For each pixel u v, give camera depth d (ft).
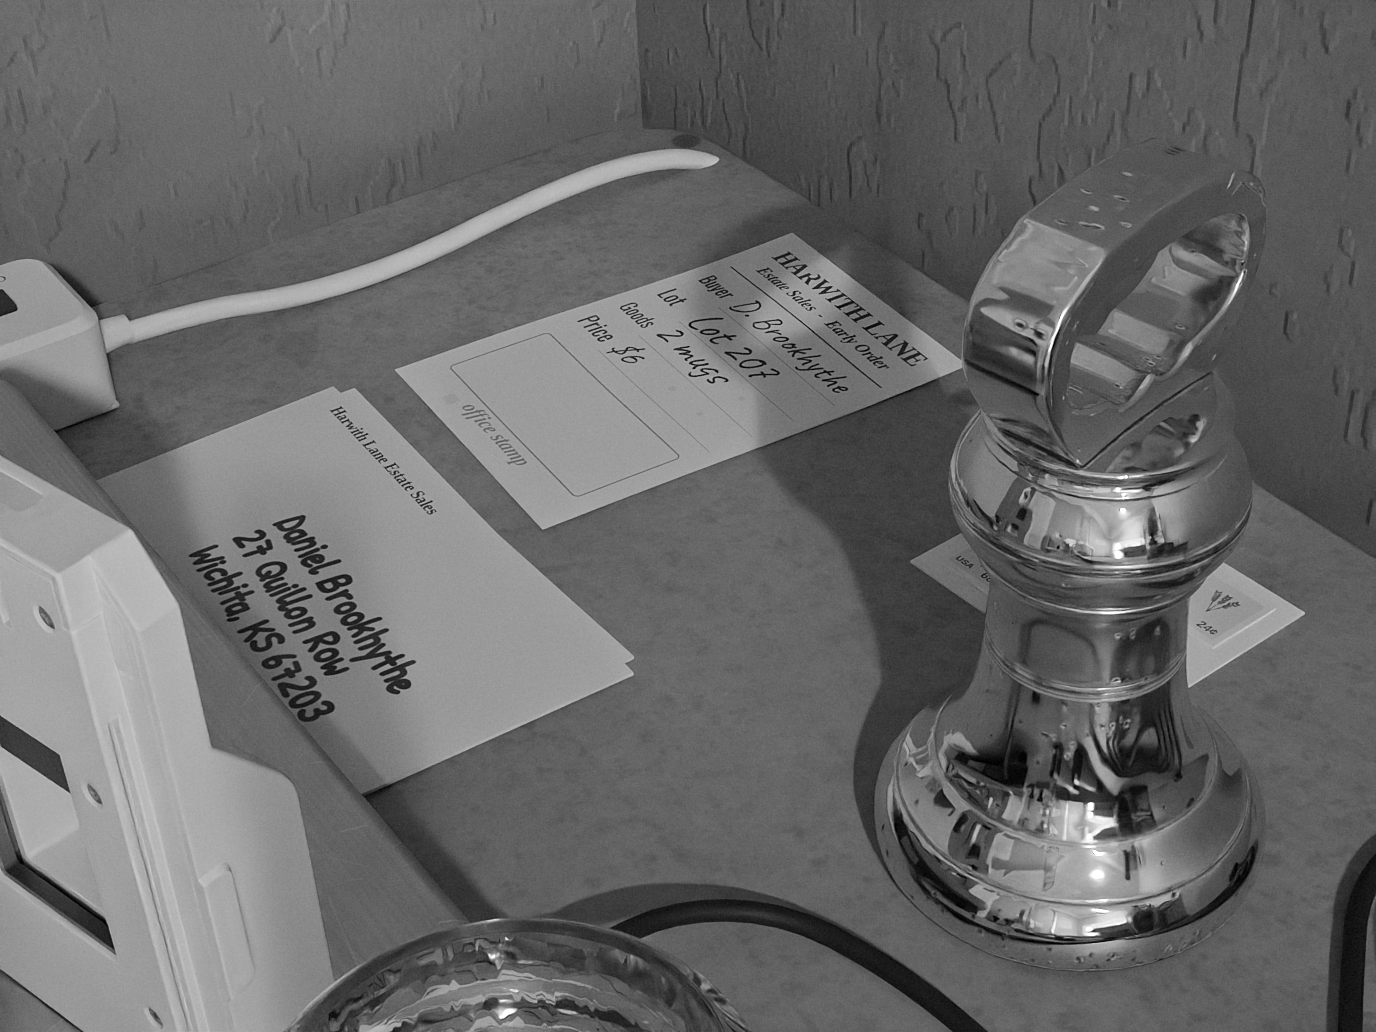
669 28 2.908
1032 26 2.306
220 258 2.771
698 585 2.003
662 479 2.129
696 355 2.302
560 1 2.883
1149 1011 1.596
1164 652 1.554
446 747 1.833
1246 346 2.218
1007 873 1.610
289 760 1.587
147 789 1.184
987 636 1.605
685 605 1.981
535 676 1.901
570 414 2.226
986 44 2.379
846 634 1.942
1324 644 1.910
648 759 1.823
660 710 1.871
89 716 1.137
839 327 2.334
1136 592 1.462
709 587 2.000
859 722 1.851
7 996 1.419
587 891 1.708
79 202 2.619
